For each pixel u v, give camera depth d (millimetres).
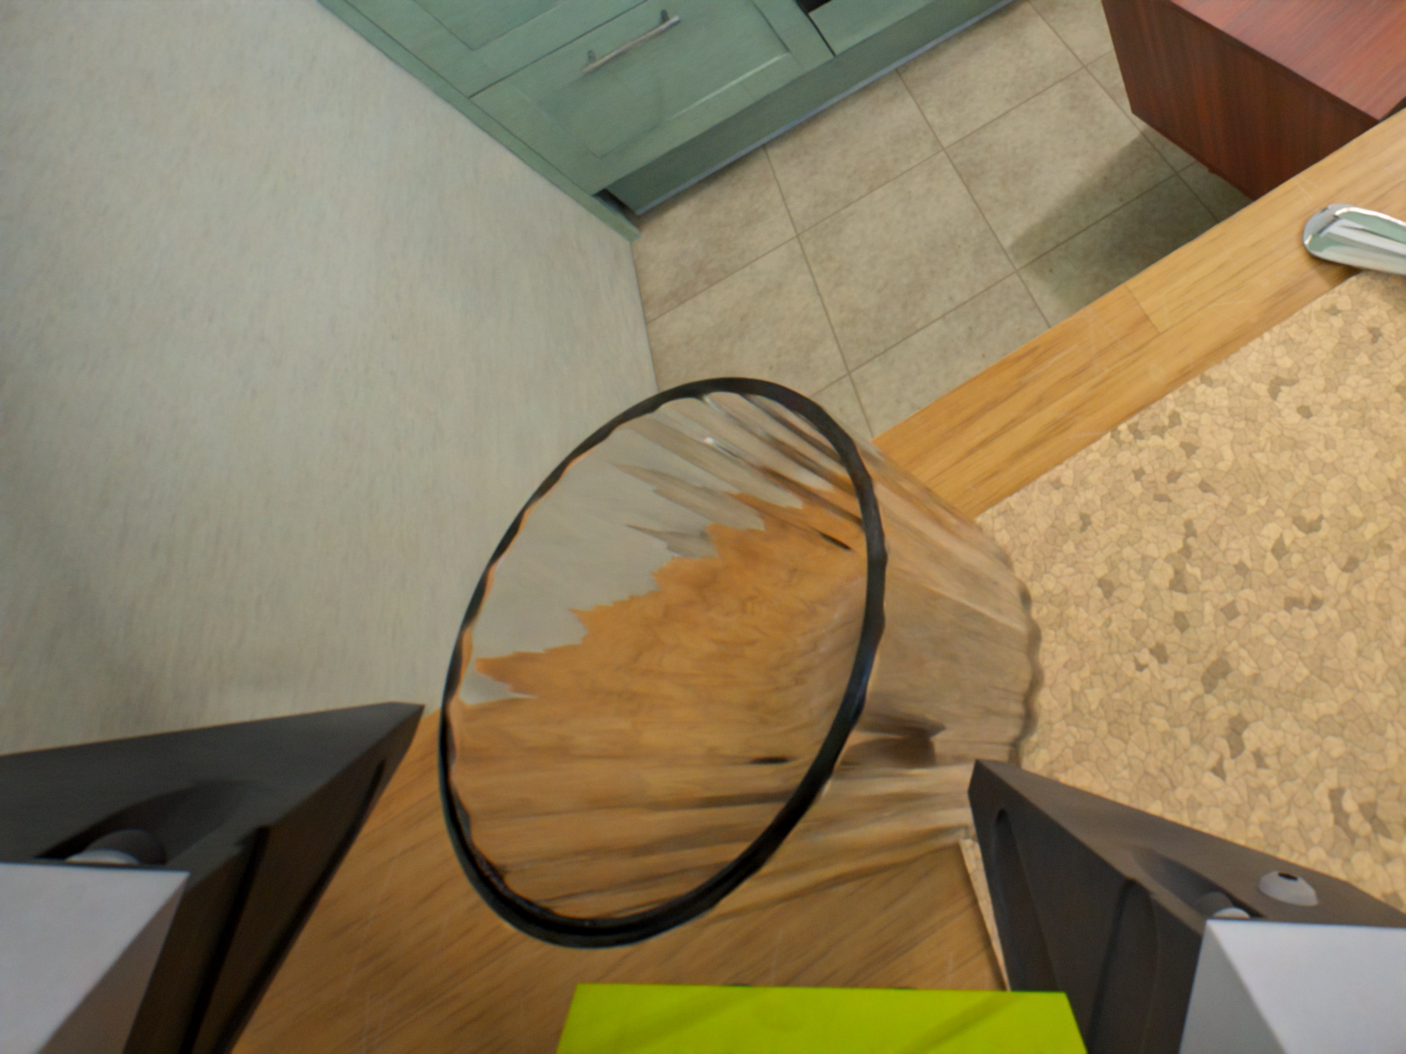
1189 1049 72
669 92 1412
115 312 630
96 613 519
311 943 192
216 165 792
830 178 1539
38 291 589
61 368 576
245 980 75
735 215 1548
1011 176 1425
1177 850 99
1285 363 207
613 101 1375
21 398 545
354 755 86
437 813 202
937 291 1325
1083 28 1596
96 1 769
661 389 1357
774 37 1436
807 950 167
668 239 1558
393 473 785
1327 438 194
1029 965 100
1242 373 209
